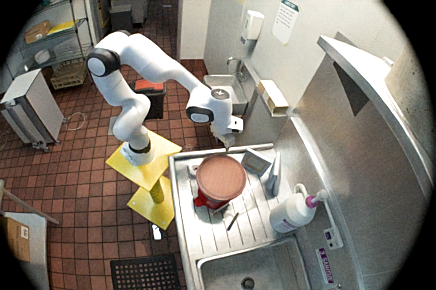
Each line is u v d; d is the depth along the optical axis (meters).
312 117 0.848
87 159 1.868
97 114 2.240
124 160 1.052
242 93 1.490
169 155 1.115
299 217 0.711
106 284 1.231
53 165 1.743
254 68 1.366
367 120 0.547
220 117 0.696
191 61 2.998
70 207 1.542
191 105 0.683
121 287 1.241
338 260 0.653
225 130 0.756
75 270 1.225
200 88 0.735
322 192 0.625
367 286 0.480
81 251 1.340
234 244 0.830
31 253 0.993
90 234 1.450
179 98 2.585
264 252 1.088
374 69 0.319
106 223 1.541
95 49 0.468
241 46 1.524
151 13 4.634
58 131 1.884
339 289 0.564
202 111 0.675
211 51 2.468
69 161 1.814
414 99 0.190
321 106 0.777
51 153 1.820
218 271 0.995
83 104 2.309
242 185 0.784
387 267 0.411
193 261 0.763
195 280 0.715
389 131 0.458
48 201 1.512
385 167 0.484
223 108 0.665
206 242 0.820
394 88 0.237
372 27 0.421
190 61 2.993
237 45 1.602
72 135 2.005
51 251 1.248
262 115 1.350
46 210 1.455
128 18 3.375
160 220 1.636
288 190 1.029
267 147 1.150
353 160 0.631
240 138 1.821
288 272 0.911
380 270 0.441
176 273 1.400
